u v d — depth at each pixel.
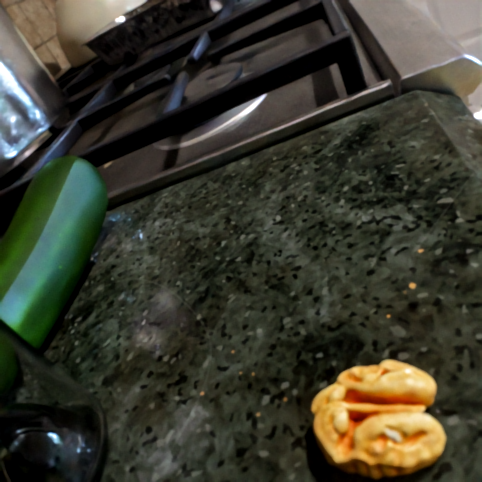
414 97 0.228
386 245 0.157
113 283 0.225
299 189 0.212
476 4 1.471
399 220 0.164
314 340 0.140
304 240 0.181
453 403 0.106
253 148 0.268
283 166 0.237
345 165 0.210
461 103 0.225
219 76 0.367
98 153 0.300
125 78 0.492
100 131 0.525
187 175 0.284
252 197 0.227
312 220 0.189
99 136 0.508
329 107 0.248
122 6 0.721
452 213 0.154
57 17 0.740
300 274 0.166
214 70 0.390
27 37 0.888
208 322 0.170
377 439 0.096
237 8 0.732
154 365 0.166
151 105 0.507
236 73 0.360
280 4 0.430
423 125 0.205
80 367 0.185
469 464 0.094
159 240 0.238
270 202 0.215
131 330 0.188
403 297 0.137
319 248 0.173
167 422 0.143
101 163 0.305
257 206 0.218
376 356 0.126
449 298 0.129
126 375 0.168
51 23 0.984
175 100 0.313
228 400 0.138
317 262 0.167
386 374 0.106
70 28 0.724
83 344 0.197
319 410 0.110
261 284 0.172
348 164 0.209
